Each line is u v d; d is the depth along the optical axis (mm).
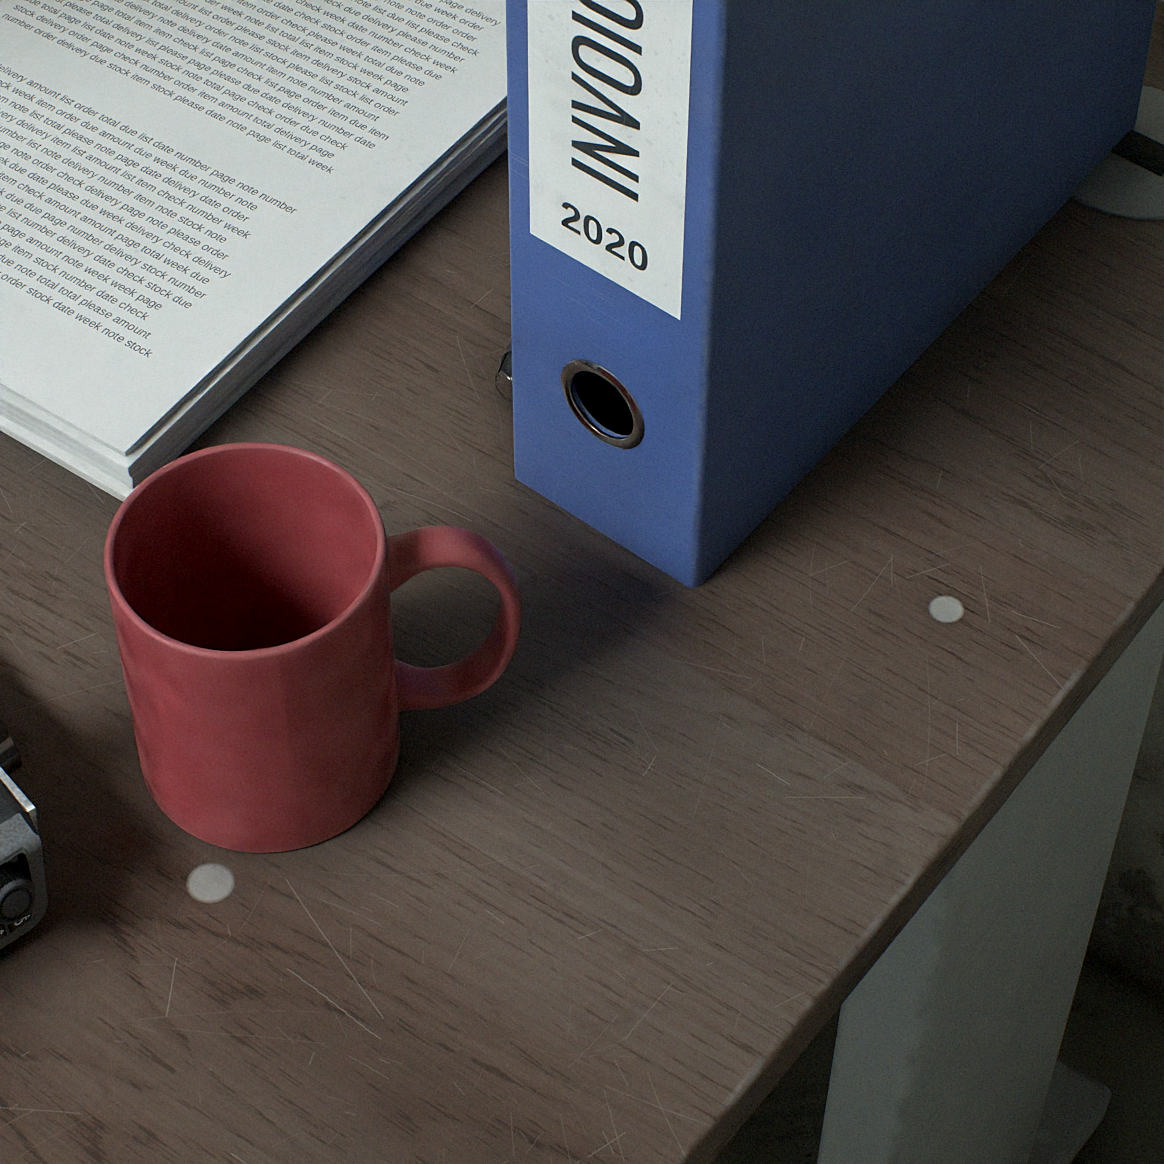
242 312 1007
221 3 1112
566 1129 836
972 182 987
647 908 884
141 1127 835
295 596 921
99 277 1018
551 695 934
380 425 1006
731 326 879
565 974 869
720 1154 1646
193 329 1002
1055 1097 1622
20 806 856
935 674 939
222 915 881
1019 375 1022
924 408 1012
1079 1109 1617
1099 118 1063
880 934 885
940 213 976
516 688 936
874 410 1011
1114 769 1248
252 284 1015
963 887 1122
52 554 970
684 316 870
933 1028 1200
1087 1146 1647
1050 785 1161
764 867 893
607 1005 862
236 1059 850
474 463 995
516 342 939
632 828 902
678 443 914
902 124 912
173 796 888
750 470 948
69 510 982
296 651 824
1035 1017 1374
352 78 1084
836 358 963
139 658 841
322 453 998
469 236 1065
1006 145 997
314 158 1056
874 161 908
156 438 976
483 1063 850
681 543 948
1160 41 1138
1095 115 1058
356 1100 842
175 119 1070
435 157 1056
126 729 925
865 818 904
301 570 911
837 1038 1234
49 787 911
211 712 841
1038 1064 1442
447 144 1060
